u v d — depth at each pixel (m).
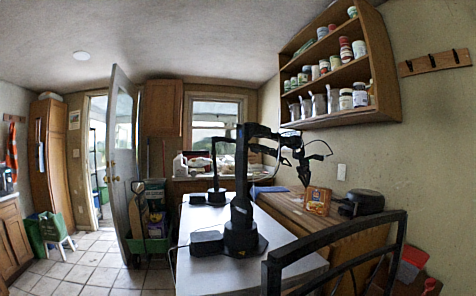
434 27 0.274
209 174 1.937
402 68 0.531
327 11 0.648
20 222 0.754
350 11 0.531
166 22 0.859
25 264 0.710
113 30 0.773
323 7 0.686
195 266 0.481
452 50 0.240
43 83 1.006
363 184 0.896
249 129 0.568
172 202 2.298
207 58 1.486
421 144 0.530
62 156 1.591
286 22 0.909
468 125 0.283
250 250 0.575
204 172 2.057
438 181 0.452
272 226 0.798
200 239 0.556
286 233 0.722
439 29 0.254
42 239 1.076
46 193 1.302
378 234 0.657
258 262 0.517
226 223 0.635
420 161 0.542
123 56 1.174
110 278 1.166
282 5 0.738
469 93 0.242
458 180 0.353
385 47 0.533
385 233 0.686
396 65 0.569
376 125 0.778
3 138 0.654
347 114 0.721
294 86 1.147
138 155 2.062
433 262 0.420
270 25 0.964
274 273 0.208
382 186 0.766
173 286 1.265
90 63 1.092
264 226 0.799
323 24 0.778
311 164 1.390
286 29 0.993
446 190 0.411
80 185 1.828
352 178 0.981
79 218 1.860
